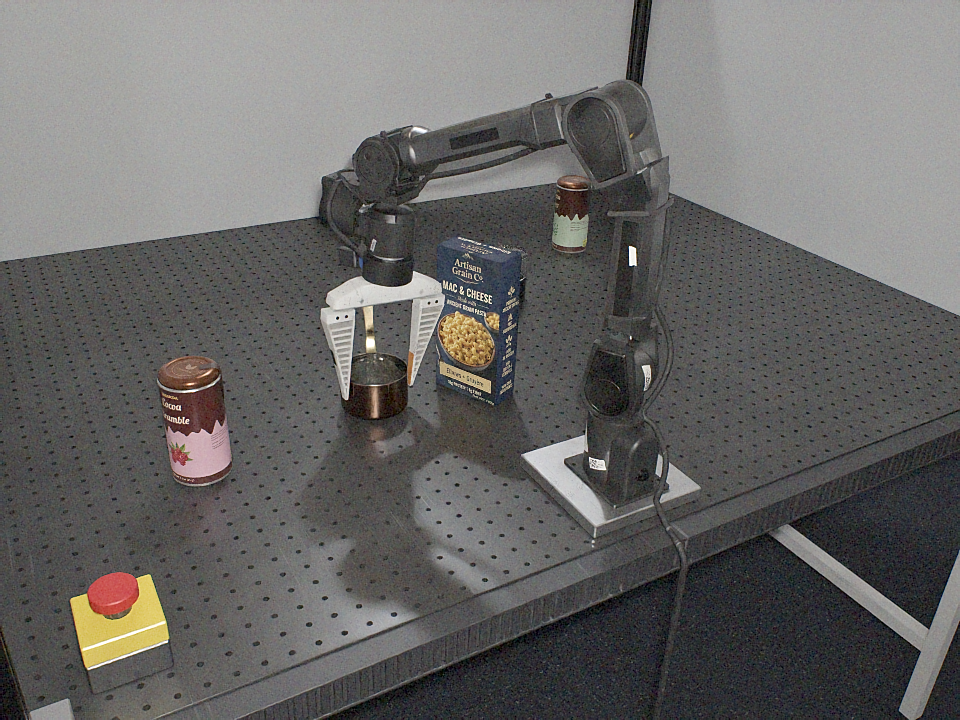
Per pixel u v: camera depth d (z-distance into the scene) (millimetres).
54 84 1471
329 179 1028
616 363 906
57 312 1376
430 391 1200
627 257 872
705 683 1801
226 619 816
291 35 1633
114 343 1291
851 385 1258
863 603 1752
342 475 1022
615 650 1871
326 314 1030
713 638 1911
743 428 1145
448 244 1122
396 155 962
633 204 844
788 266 1664
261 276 1531
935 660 1630
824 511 2327
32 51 1435
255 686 753
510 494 1001
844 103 1597
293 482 1006
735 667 1841
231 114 1640
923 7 1430
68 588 844
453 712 1715
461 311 1138
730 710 1743
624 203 847
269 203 1753
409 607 838
